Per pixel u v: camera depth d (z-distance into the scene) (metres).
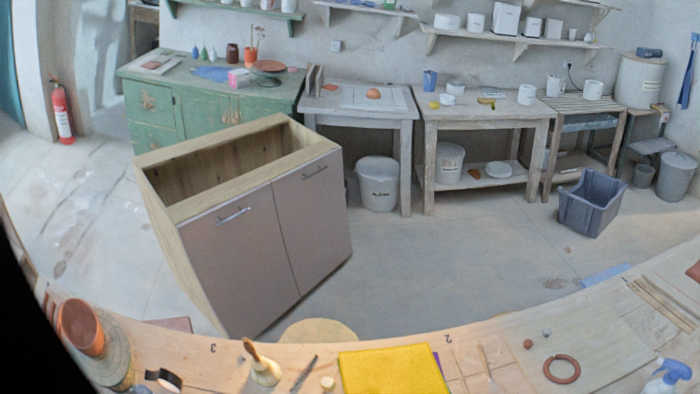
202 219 0.515
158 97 0.884
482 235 1.961
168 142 0.907
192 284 0.430
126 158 0.839
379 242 1.575
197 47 1.362
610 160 2.937
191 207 0.513
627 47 3.606
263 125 1.166
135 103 0.773
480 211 2.234
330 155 1.213
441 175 2.157
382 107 1.787
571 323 0.731
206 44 1.407
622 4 3.482
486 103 2.327
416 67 2.378
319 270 1.038
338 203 1.248
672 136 3.312
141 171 0.459
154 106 0.862
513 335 0.651
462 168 2.476
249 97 1.246
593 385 0.514
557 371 0.550
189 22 1.315
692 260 1.082
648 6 3.710
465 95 2.437
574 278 1.707
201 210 0.533
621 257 1.972
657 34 3.694
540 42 2.661
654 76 3.155
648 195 2.910
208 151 0.859
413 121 2.397
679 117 3.286
